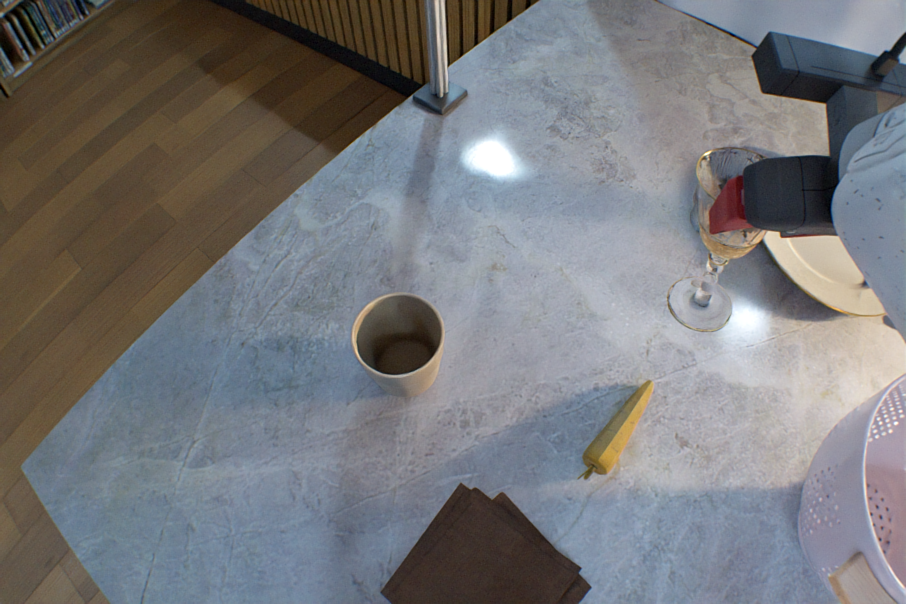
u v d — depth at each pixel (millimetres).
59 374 1439
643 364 613
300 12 1979
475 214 719
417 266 681
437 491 548
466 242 697
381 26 1745
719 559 504
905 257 151
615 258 684
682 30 935
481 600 491
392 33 1736
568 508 537
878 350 613
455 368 615
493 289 664
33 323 1526
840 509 383
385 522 533
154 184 1797
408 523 532
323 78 2043
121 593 485
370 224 714
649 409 587
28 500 1246
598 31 925
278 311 652
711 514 528
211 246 1656
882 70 277
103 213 1741
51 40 2207
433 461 564
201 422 583
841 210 171
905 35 249
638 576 501
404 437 576
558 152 773
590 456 535
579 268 677
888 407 482
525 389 601
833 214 180
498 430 579
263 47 2171
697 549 511
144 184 1800
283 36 2205
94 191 1796
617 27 933
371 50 1877
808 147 788
